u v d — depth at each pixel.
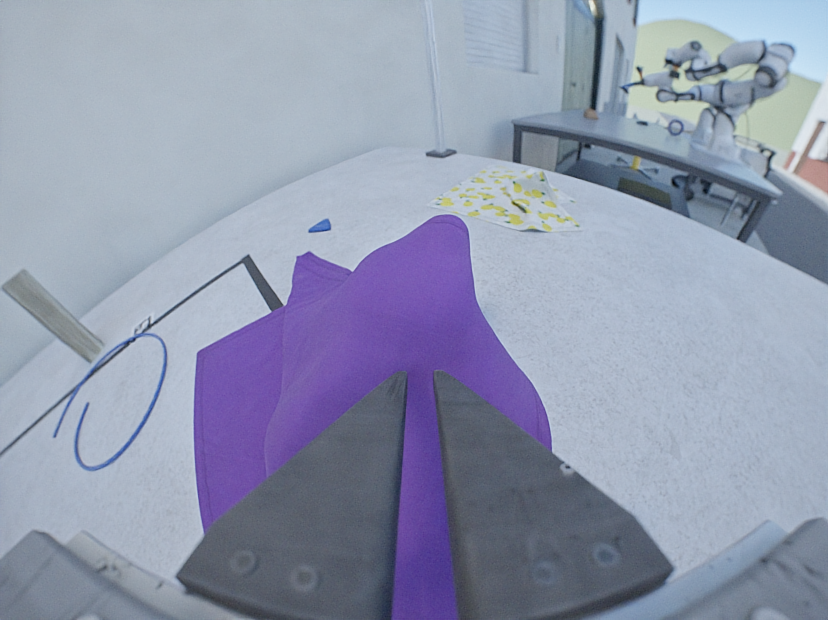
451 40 0.835
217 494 0.127
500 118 1.339
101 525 0.090
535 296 0.237
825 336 0.108
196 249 0.445
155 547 0.090
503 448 0.059
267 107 0.551
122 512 0.102
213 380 0.203
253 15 0.384
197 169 0.497
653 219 0.322
